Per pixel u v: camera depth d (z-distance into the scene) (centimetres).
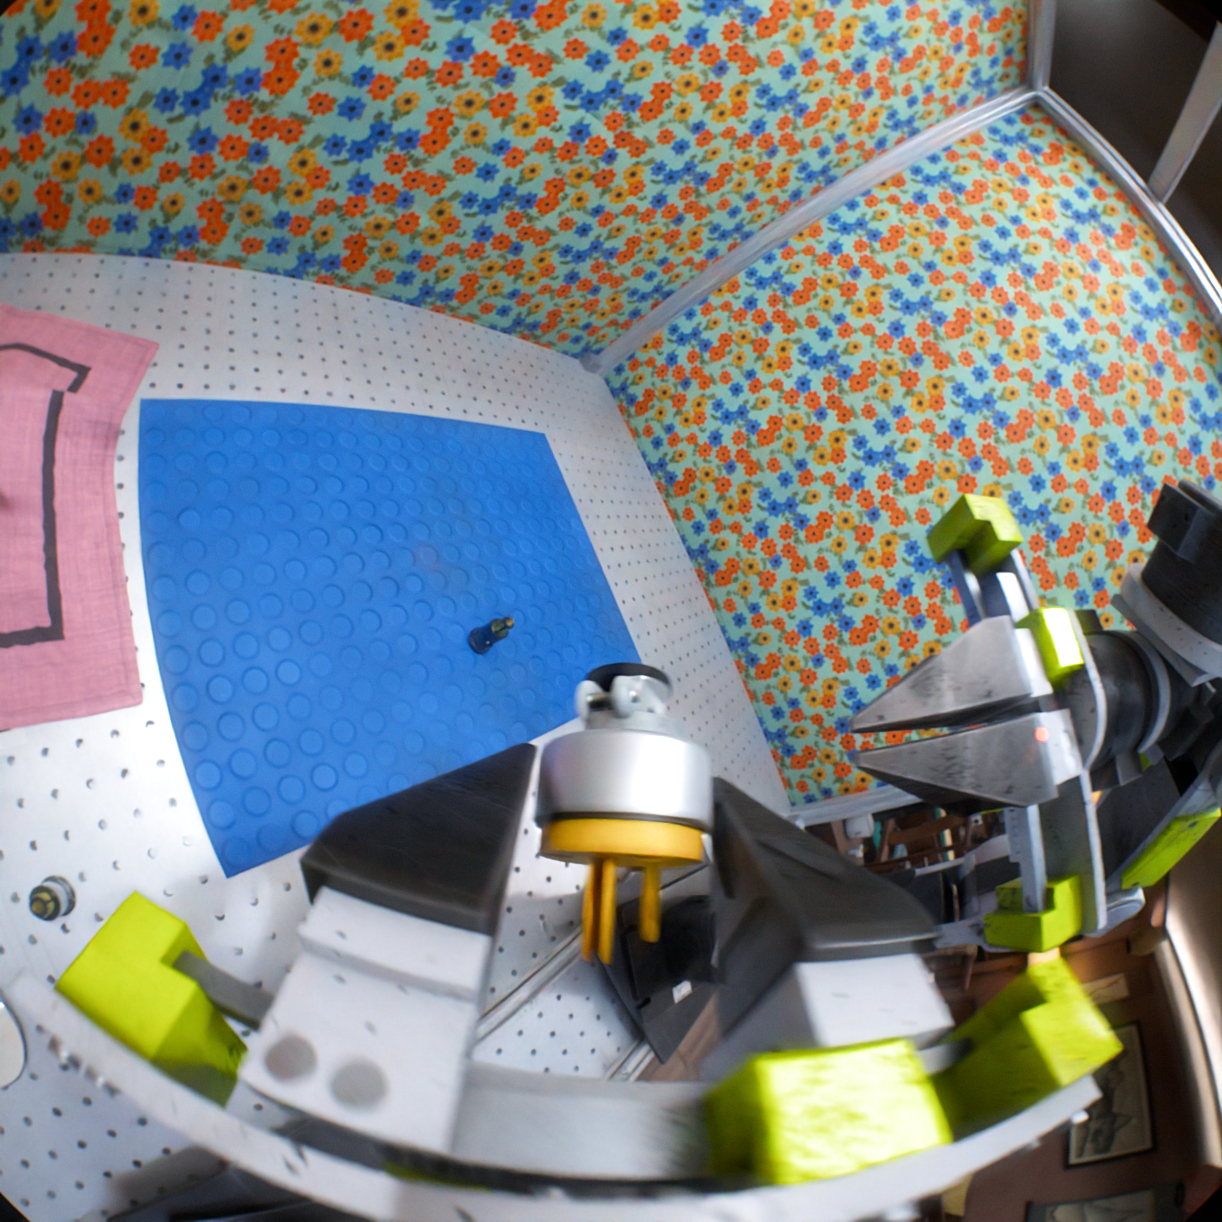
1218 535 7.8
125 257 24.1
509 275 56.2
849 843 108.8
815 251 59.7
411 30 19.5
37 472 16.4
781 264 63.4
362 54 20.0
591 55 27.5
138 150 16.1
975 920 21.7
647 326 76.8
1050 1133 106.5
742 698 78.2
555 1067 29.5
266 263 36.3
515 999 29.1
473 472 51.1
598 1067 32.0
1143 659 10.8
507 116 32.4
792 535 71.7
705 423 77.1
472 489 50.0
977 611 14.2
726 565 79.2
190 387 28.9
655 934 8.6
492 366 62.2
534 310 65.4
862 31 25.0
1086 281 36.2
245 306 34.7
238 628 27.5
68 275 19.2
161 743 21.1
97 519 21.1
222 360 31.8
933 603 60.1
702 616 78.4
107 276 22.6
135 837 17.6
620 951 37.3
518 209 45.6
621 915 38.4
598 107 34.2
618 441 80.9
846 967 5.1
